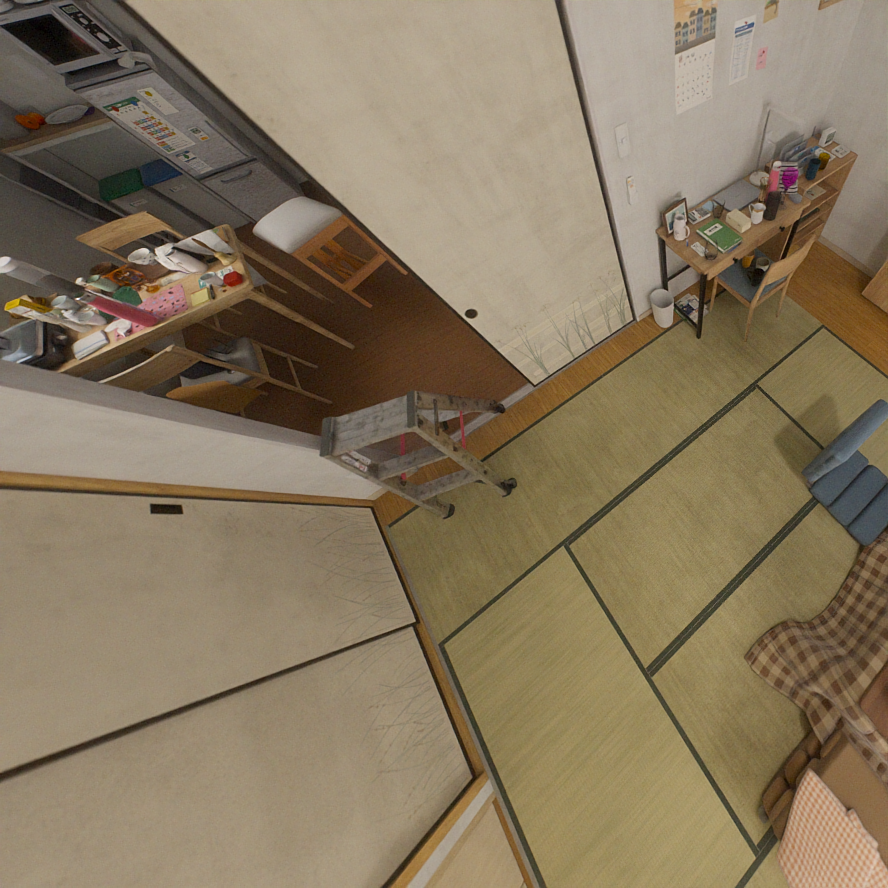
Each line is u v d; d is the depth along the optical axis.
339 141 0.900
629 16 1.110
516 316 1.742
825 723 1.433
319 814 1.011
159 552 1.074
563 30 1.041
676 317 2.538
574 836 1.402
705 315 2.542
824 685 1.398
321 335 2.517
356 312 2.606
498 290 1.559
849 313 2.530
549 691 1.605
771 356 2.379
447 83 0.957
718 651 1.661
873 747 1.266
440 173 1.096
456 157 1.094
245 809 0.904
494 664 1.653
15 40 1.909
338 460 1.369
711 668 1.633
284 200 2.971
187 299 1.776
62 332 1.675
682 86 1.410
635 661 1.649
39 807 0.690
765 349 2.405
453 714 1.569
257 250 2.914
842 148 2.192
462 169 1.128
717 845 1.385
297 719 1.109
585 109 1.253
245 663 1.073
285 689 1.133
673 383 2.300
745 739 1.522
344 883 0.964
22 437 0.891
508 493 1.945
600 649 1.672
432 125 1.000
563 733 1.540
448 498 1.995
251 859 0.861
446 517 1.886
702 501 1.966
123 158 2.605
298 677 1.183
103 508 1.033
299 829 0.960
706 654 1.657
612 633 1.699
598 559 1.844
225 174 2.663
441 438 1.517
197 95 2.538
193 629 1.025
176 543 1.124
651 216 1.835
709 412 2.204
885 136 2.022
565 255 1.669
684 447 2.106
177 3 0.638
